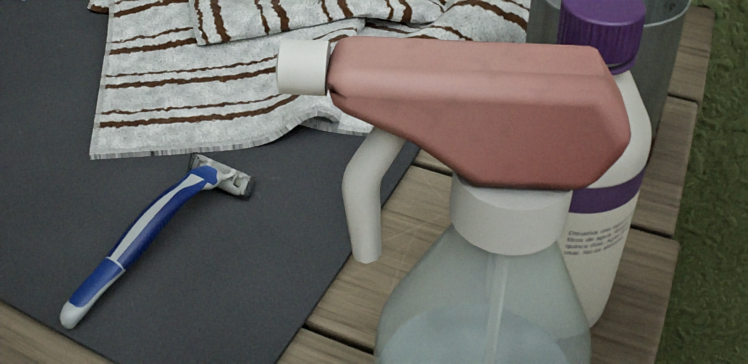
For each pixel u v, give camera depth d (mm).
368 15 577
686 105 517
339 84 211
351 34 560
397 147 225
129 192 475
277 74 217
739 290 730
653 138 457
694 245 735
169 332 386
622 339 367
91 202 468
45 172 492
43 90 567
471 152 212
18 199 472
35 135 524
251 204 462
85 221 455
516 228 216
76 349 382
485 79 205
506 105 203
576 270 342
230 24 584
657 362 819
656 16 469
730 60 643
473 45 216
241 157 498
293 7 581
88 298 391
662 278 396
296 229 443
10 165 499
